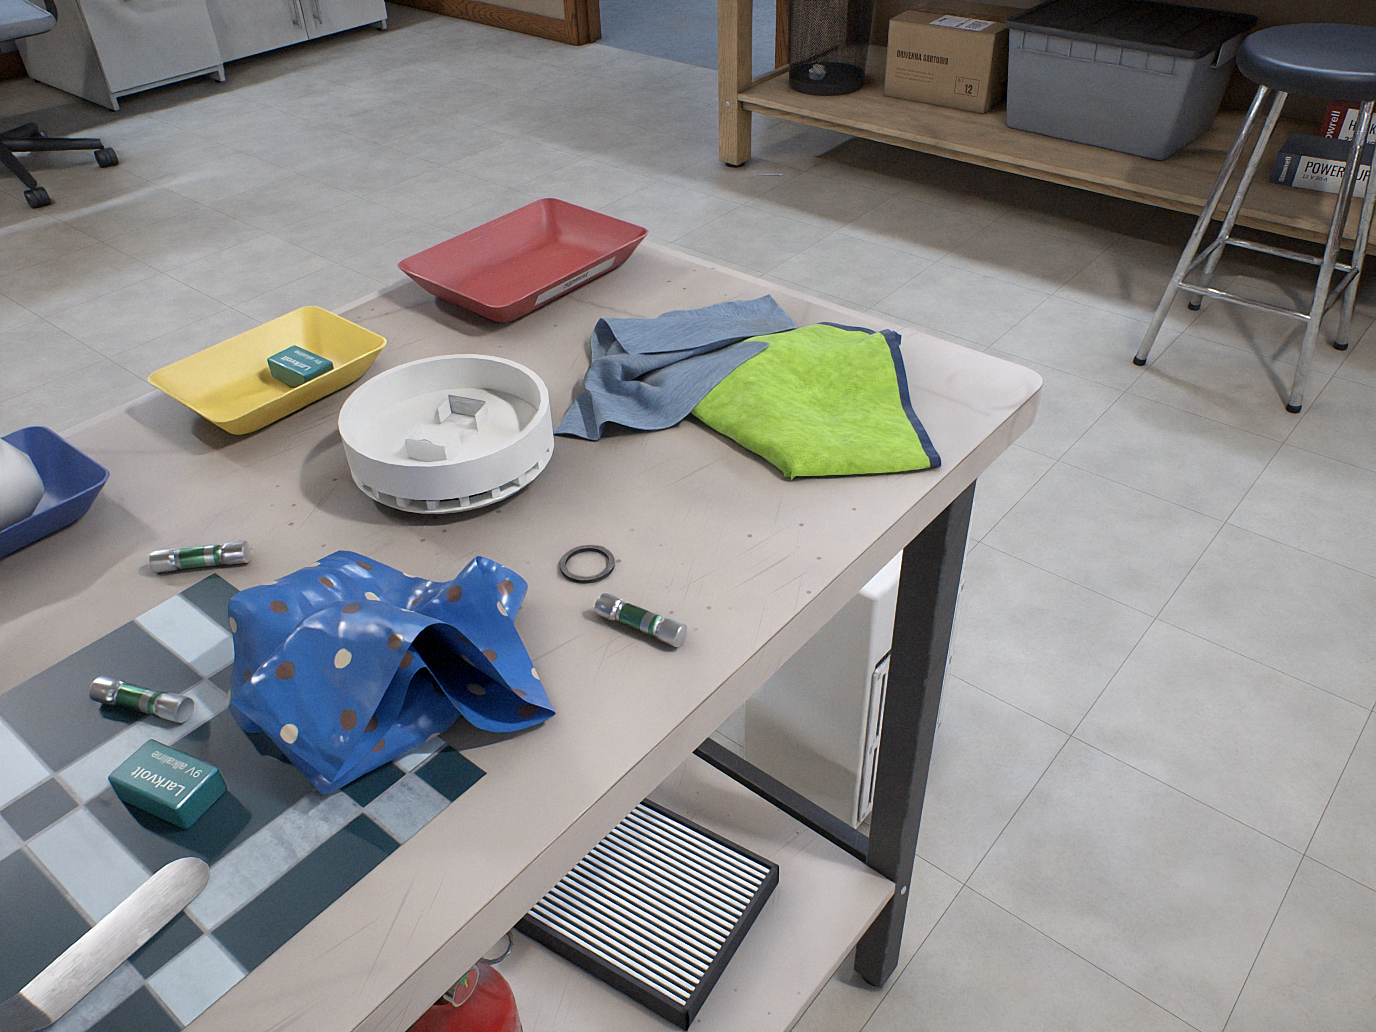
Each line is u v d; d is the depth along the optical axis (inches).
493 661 22.55
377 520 27.00
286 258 112.92
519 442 26.42
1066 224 114.26
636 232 37.55
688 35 173.36
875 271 107.13
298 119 146.55
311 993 17.51
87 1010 17.41
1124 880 54.19
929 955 51.35
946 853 55.59
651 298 35.87
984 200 119.76
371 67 164.11
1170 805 57.56
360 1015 17.20
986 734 61.53
